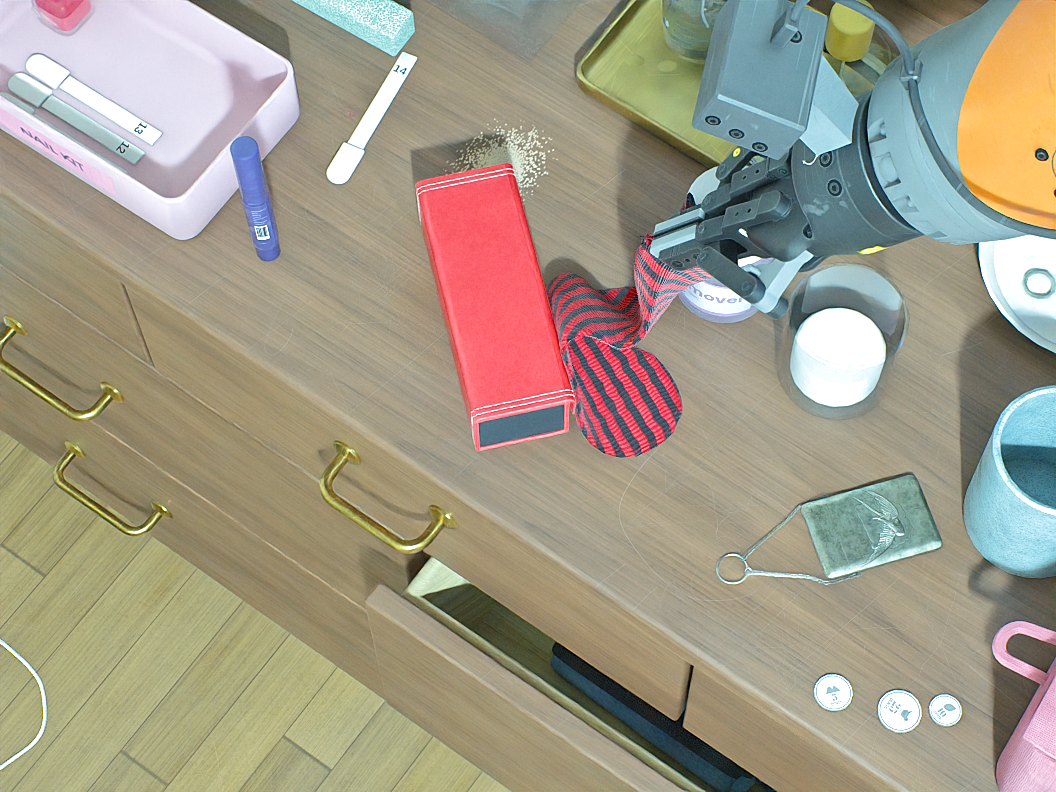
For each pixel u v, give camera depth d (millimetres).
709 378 1280
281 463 1503
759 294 1087
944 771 1179
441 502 1347
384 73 1373
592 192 1335
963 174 977
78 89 1362
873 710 1194
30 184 1340
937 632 1213
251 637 2098
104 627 2103
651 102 1357
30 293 1563
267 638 2098
